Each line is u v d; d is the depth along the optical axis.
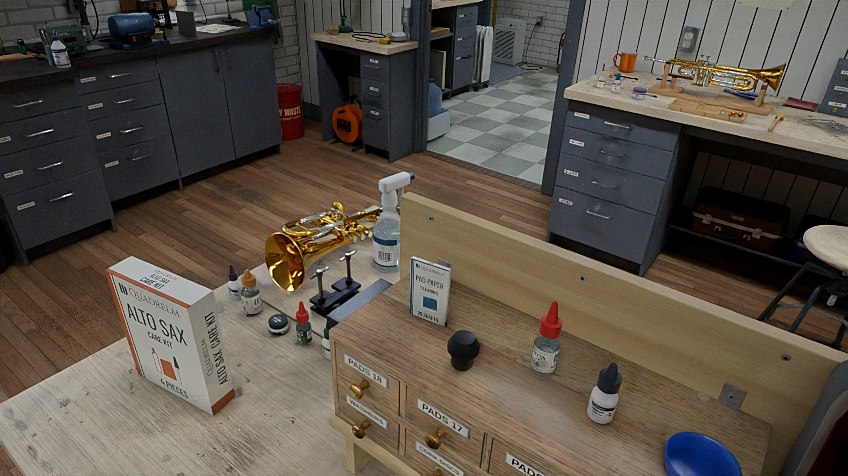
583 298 0.579
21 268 2.600
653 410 0.516
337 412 0.664
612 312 0.564
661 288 0.531
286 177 3.579
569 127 2.574
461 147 4.138
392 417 0.591
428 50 3.694
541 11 6.269
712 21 2.551
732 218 2.580
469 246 0.650
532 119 4.769
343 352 0.600
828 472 0.465
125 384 0.872
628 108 2.341
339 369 0.620
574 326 0.601
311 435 0.799
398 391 0.564
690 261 2.840
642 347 0.559
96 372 0.892
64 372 0.890
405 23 3.570
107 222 2.919
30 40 2.895
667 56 2.730
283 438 0.793
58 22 2.973
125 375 0.889
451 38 4.913
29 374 2.017
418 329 0.607
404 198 0.686
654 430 0.495
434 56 4.996
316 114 4.523
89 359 0.917
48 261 2.659
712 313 0.499
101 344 2.168
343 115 3.963
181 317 0.733
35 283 2.501
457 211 0.656
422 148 4.009
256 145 3.687
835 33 2.293
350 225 1.233
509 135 4.399
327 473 0.745
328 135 4.165
